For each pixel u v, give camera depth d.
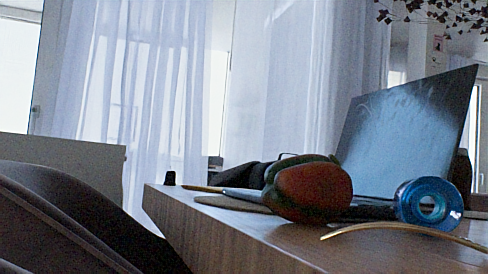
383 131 0.750
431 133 0.632
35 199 0.375
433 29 2.539
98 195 0.845
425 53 2.512
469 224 0.645
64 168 1.277
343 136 0.877
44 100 2.194
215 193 0.964
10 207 0.368
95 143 1.330
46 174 0.752
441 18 0.671
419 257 0.278
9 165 0.592
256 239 0.304
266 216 0.485
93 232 0.814
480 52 4.648
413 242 0.357
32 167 0.718
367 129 0.801
